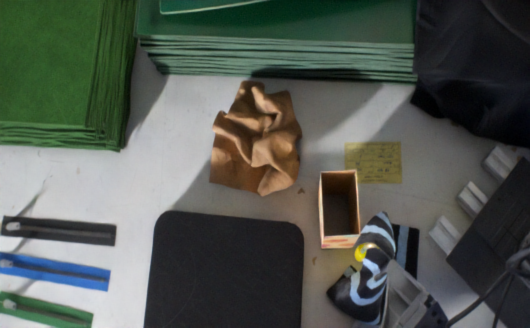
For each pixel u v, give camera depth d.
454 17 0.798
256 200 0.944
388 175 0.930
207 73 0.989
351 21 0.842
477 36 0.769
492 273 0.849
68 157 0.992
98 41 0.855
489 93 0.818
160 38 0.873
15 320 0.945
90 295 0.941
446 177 0.921
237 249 0.894
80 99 0.827
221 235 0.901
